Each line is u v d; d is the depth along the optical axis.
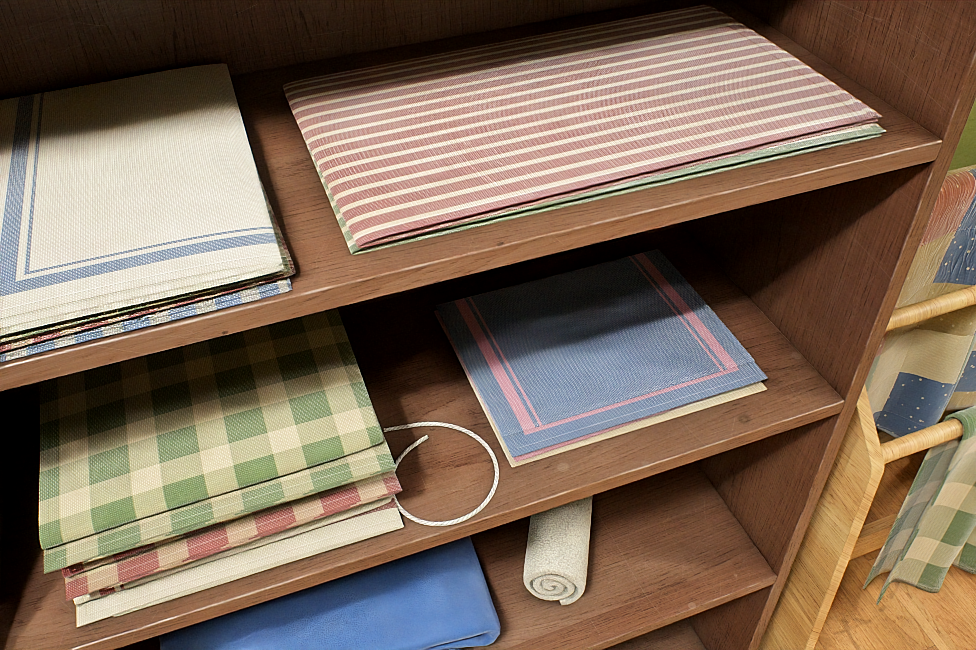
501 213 0.634
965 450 1.154
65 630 0.744
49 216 0.608
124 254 0.573
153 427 0.772
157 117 0.712
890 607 1.615
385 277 0.596
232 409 0.786
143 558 0.738
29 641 0.737
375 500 0.813
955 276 1.268
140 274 0.557
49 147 0.680
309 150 0.713
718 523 1.231
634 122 0.718
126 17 0.758
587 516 1.167
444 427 0.912
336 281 0.588
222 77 0.768
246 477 0.732
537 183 0.652
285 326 0.866
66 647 0.733
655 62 0.801
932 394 1.420
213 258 0.569
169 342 0.565
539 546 1.118
